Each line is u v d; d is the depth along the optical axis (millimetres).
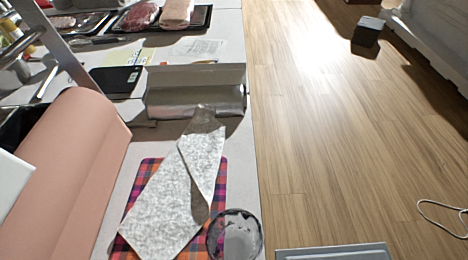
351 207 1162
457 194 1201
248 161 499
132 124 550
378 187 1236
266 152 1400
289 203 1180
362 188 1233
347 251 588
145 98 562
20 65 666
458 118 1594
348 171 1305
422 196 1197
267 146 1431
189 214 412
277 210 1155
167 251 373
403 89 1817
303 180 1269
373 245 596
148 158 504
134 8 975
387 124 1554
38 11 307
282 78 1917
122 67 728
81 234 341
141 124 551
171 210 417
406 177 1275
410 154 1382
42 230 268
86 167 356
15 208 254
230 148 523
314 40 2378
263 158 1370
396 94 1773
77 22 1032
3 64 264
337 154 1386
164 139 543
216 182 464
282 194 1214
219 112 575
